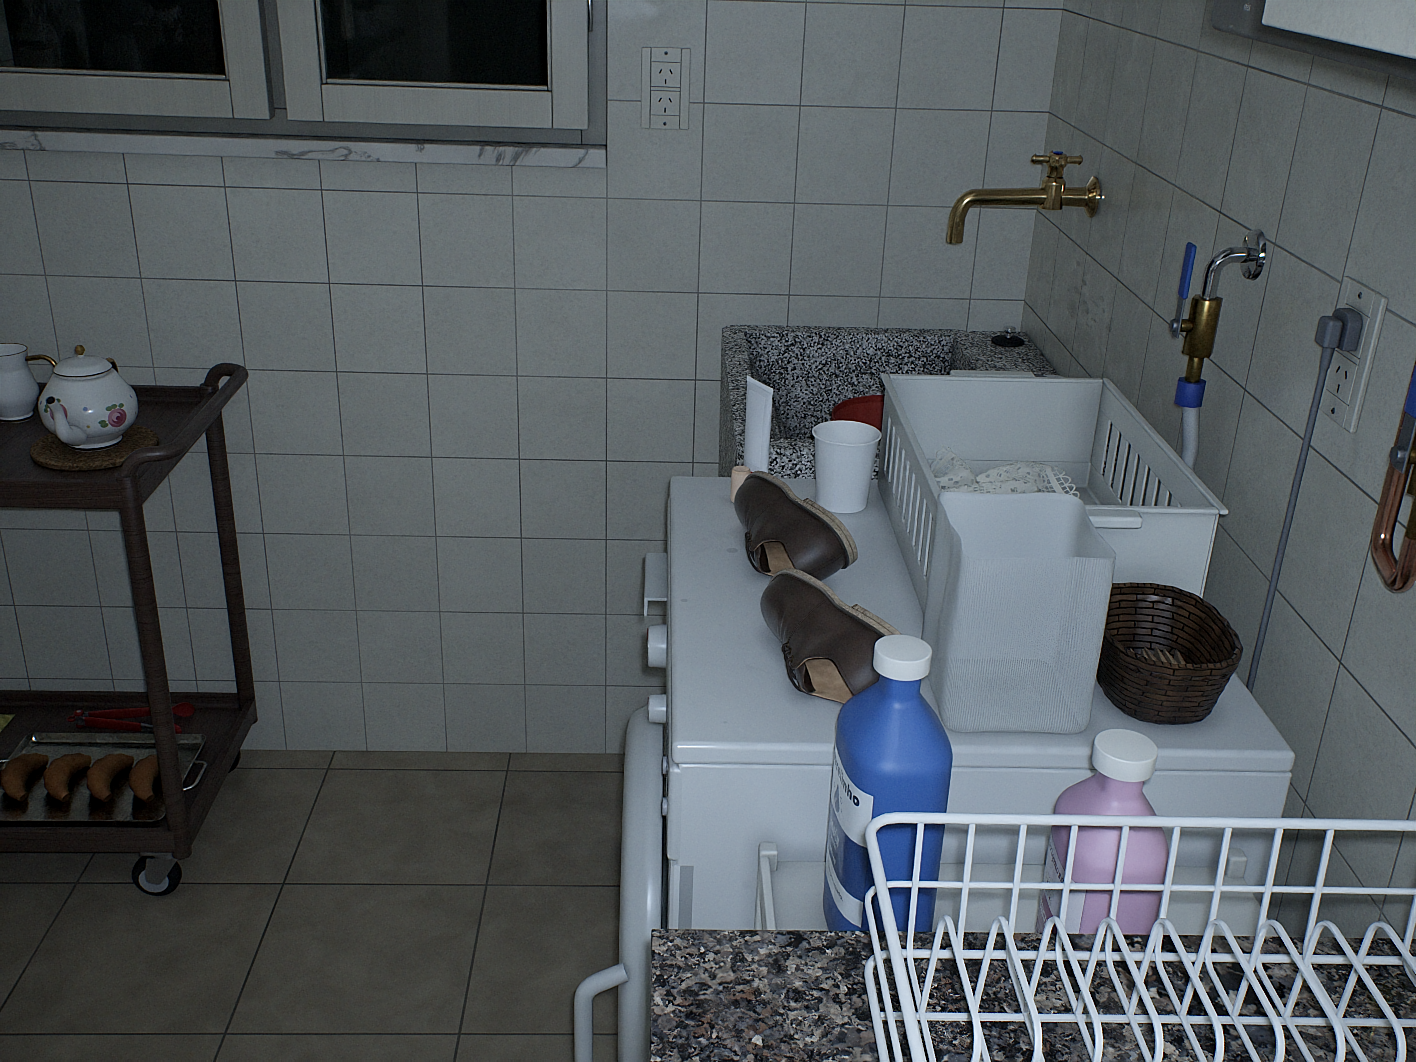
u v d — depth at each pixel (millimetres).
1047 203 1959
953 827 1227
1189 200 1621
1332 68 1286
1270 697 1385
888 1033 824
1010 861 1243
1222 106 1533
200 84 2143
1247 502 1446
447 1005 2077
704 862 1236
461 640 2579
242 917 2239
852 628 1231
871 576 1488
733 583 1463
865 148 2230
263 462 2426
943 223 2282
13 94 2143
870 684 1199
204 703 2564
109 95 2147
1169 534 1336
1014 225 2286
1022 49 2174
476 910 2269
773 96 2194
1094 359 1957
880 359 2296
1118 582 1356
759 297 2326
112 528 2470
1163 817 823
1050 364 2157
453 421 2403
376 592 2534
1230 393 1494
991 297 2335
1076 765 1203
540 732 2665
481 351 2353
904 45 2167
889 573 1496
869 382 2311
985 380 1665
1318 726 1286
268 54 2154
